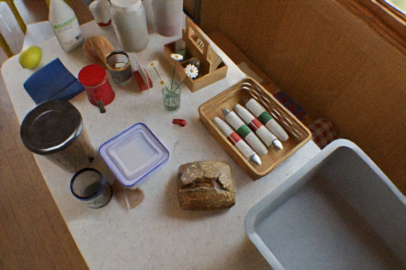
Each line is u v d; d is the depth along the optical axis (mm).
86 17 2141
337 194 782
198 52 897
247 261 685
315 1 967
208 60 866
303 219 741
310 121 1265
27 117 625
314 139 1162
